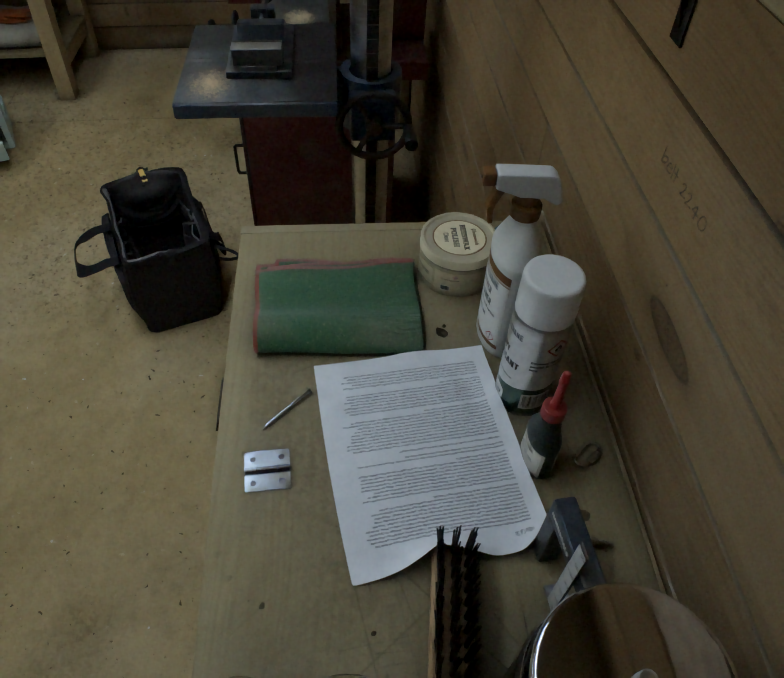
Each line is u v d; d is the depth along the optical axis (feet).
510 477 2.408
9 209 7.951
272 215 7.098
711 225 1.832
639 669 1.469
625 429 2.455
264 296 2.914
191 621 4.861
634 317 2.351
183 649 4.727
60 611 4.866
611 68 2.459
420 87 7.990
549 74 3.182
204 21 10.528
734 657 1.756
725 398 1.790
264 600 2.091
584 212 2.802
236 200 8.169
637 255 2.310
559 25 3.007
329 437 2.499
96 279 7.195
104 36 10.574
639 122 2.250
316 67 3.721
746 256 1.674
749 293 1.667
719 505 1.829
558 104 3.072
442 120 6.438
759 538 1.645
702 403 1.910
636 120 2.272
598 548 2.238
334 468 2.413
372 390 2.649
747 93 1.635
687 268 1.972
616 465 2.456
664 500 2.158
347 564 2.180
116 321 6.800
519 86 3.711
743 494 1.713
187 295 6.549
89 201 8.087
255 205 6.986
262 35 3.740
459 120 5.556
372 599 2.106
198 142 8.988
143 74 10.205
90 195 8.166
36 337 6.625
